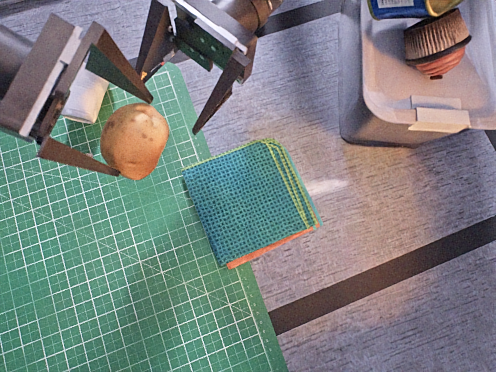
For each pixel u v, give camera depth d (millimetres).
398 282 454
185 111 495
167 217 458
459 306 451
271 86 514
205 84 510
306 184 480
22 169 464
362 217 473
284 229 446
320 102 512
